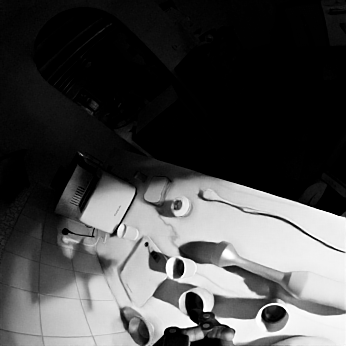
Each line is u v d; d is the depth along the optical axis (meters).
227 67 1.366
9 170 0.574
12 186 0.619
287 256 0.225
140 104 3.112
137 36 1.154
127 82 5.898
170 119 1.128
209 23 1.654
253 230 0.306
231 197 0.389
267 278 0.207
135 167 0.829
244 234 0.316
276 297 0.191
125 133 4.310
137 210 0.626
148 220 0.552
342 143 0.281
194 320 0.124
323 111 0.968
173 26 1.343
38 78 0.765
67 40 1.549
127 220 0.637
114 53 5.132
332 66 0.631
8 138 0.724
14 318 0.119
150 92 2.884
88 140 1.168
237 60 1.466
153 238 0.491
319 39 0.997
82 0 0.691
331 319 0.086
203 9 1.516
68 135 1.050
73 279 0.410
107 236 0.680
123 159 1.005
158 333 0.275
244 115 1.677
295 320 0.135
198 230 0.403
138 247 0.488
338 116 0.835
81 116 1.082
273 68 1.690
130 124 4.457
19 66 0.624
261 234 0.289
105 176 0.585
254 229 0.306
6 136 0.709
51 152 0.986
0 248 0.260
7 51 0.501
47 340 0.131
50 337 0.145
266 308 0.179
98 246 0.690
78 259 0.544
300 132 1.092
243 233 0.318
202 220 0.411
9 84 0.619
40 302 0.224
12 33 0.458
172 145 1.318
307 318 0.122
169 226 0.475
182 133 1.238
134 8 1.011
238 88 1.559
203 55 1.155
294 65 1.430
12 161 0.569
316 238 0.198
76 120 1.064
